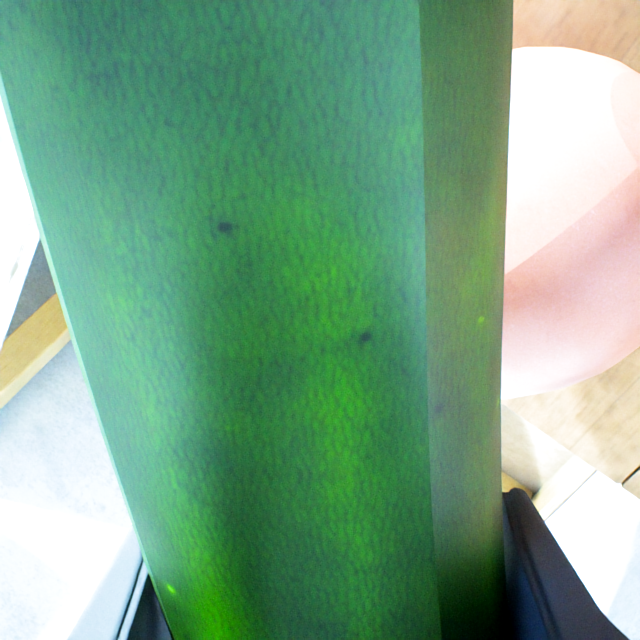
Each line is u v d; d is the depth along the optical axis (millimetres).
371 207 92
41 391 1240
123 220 94
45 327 1227
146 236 94
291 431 105
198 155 87
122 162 90
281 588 116
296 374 101
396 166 91
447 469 115
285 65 82
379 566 116
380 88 86
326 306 96
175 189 90
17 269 909
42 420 1217
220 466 109
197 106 84
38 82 89
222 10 79
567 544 1182
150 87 84
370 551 114
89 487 1189
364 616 118
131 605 131
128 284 98
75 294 105
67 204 97
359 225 93
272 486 109
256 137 86
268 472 108
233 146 86
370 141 88
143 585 134
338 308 97
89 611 129
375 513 112
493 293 113
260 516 111
